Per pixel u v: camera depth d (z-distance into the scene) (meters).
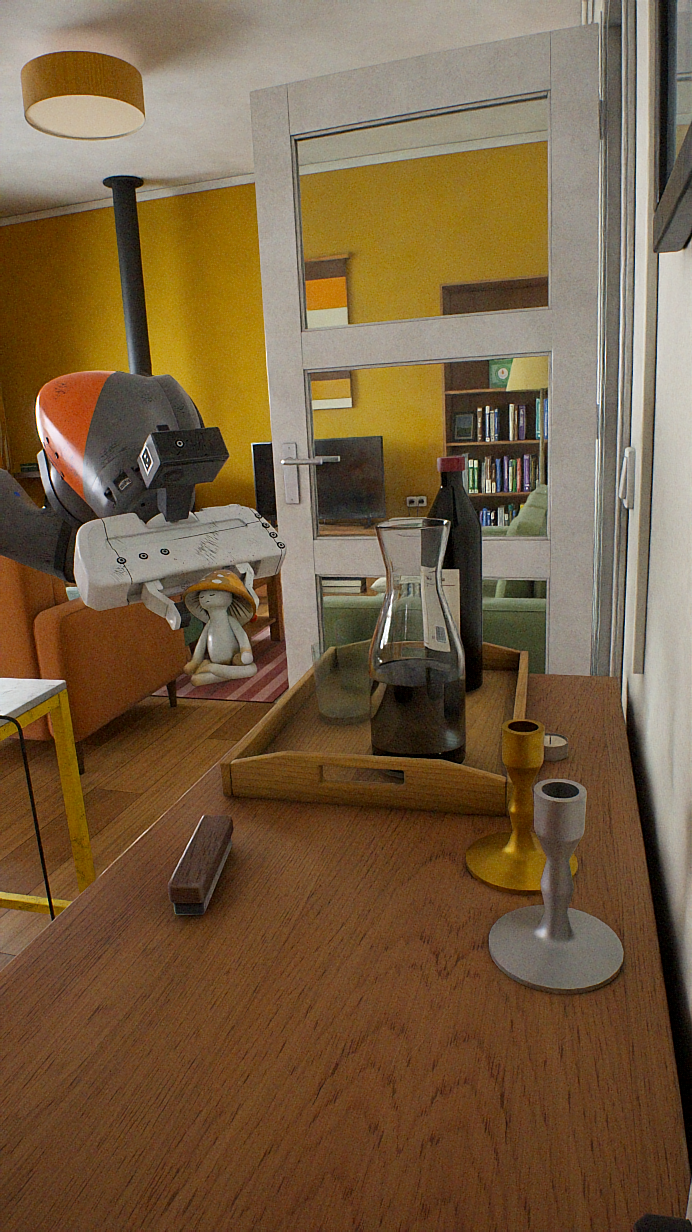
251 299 5.140
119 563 0.673
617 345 1.900
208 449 0.670
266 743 0.863
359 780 0.771
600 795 0.731
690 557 0.517
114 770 2.721
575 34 1.716
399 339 2.028
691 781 0.488
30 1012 0.482
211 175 4.887
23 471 5.806
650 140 0.697
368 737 0.877
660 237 0.516
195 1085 0.422
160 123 4.000
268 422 5.319
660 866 0.628
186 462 0.657
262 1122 0.396
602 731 0.880
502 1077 0.417
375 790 0.727
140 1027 0.467
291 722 0.935
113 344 5.505
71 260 5.437
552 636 2.085
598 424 1.953
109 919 0.578
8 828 2.335
